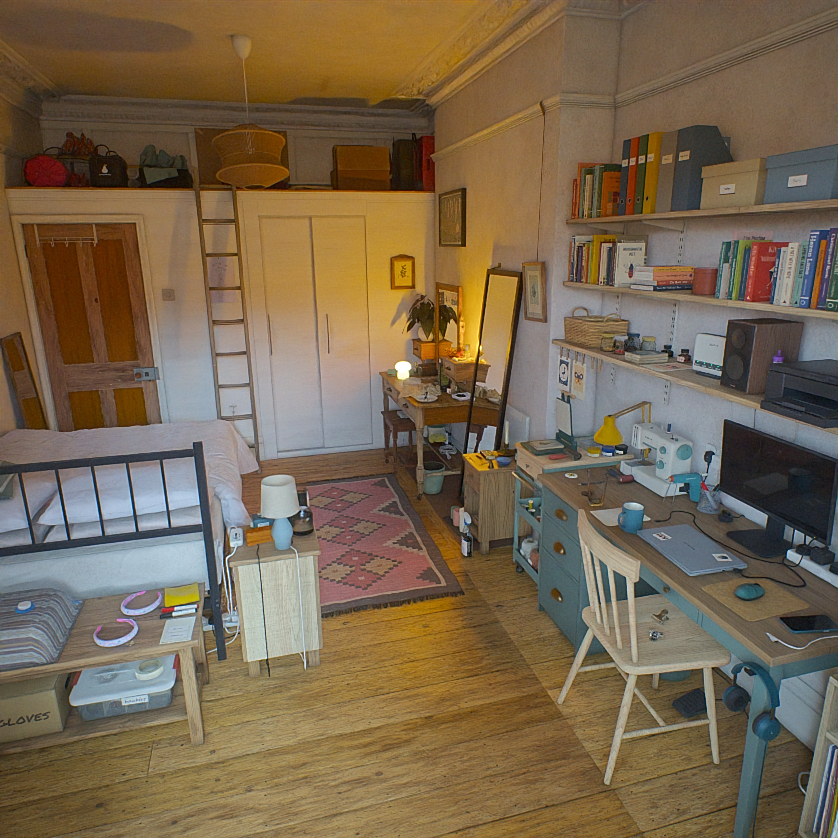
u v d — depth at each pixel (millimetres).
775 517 2188
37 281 4564
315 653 2726
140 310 4802
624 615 2324
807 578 2021
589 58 3033
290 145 5797
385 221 5120
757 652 1685
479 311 4383
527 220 3521
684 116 2659
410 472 5042
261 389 5204
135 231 4650
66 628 2264
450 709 2479
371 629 2997
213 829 1981
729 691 1788
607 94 3104
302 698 2547
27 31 3523
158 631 2243
